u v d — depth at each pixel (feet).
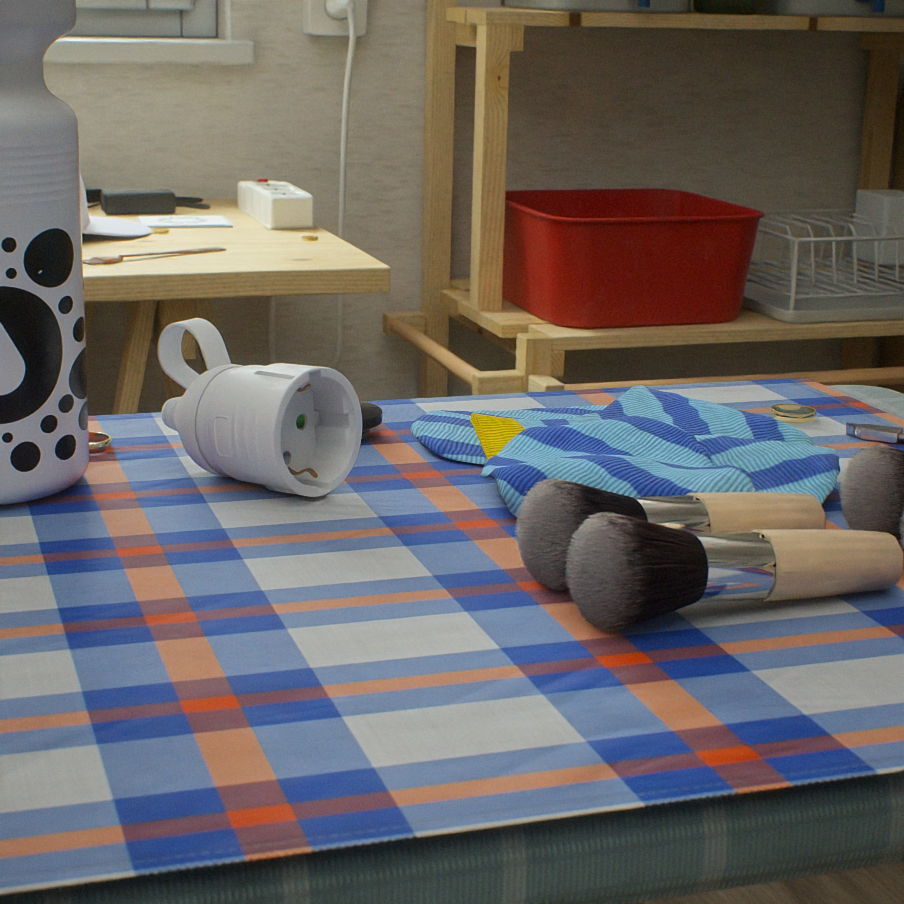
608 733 1.373
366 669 1.489
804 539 1.649
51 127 1.835
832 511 1.977
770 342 8.720
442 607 1.642
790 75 8.358
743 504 1.769
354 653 1.524
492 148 7.051
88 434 2.005
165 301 5.747
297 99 7.629
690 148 8.294
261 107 7.588
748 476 1.848
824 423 2.382
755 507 1.773
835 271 7.338
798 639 1.583
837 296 7.148
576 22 7.027
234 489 2.006
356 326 7.999
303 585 1.693
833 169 8.570
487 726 1.380
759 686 1.473
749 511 1.766
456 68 7.821
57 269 1.877
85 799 1.241
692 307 6.990
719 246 6.926
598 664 1.512
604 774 1.301
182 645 1.533
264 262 5.887
